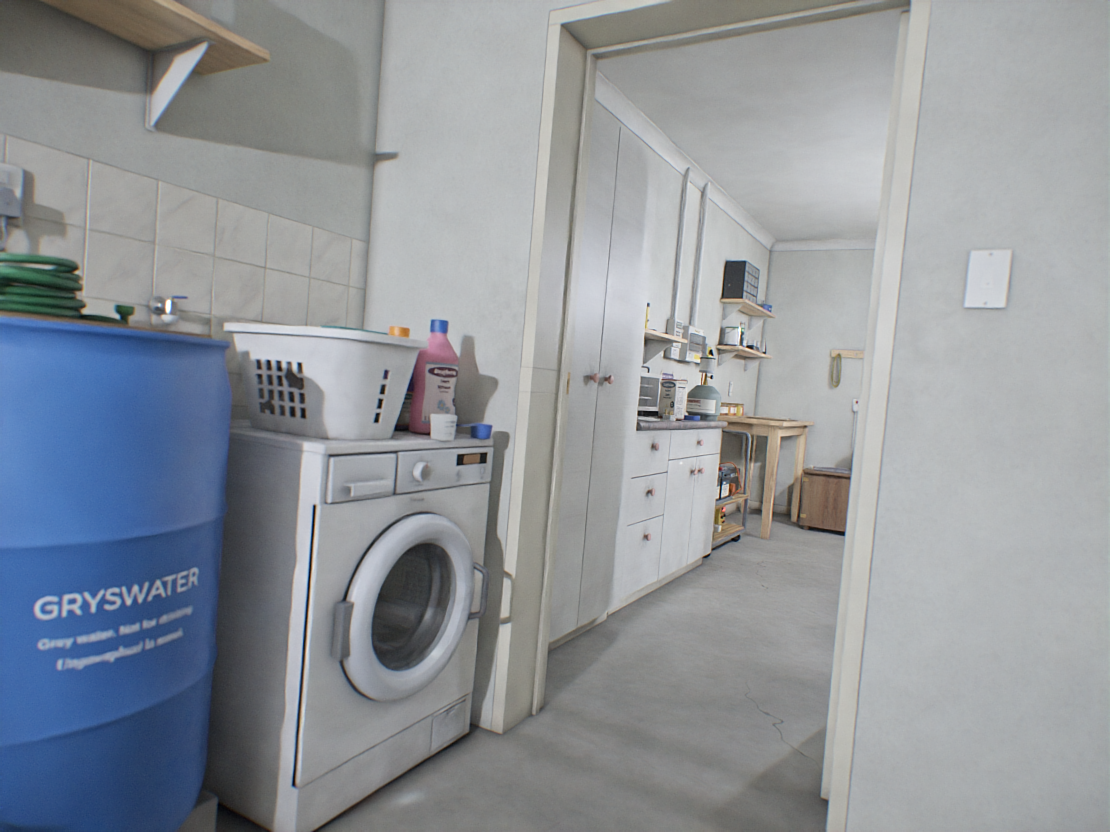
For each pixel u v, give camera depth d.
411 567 2.034
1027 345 1.430
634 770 1.911
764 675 2.650
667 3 1.816
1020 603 1.434
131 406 1.117
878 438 1.561
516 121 2.028
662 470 3.467
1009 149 1.447
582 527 2.712
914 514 1.526
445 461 1.794
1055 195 1.409
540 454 2.082
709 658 2.772
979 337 1.470
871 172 4.468
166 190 1.726
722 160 4.466
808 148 4.140
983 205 1.468
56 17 1.500
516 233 2.026
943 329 1.501
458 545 1.807
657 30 1.953
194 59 1.594
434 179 2.173
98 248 1.607
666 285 4.531
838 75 3.209
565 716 2.186
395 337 1.589
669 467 3.547
